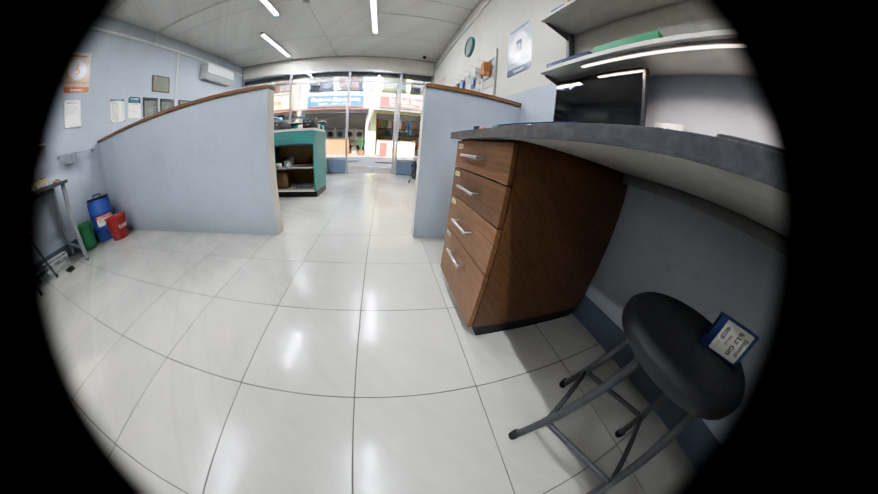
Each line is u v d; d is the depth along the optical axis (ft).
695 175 0.406
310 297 2.967
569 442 0.834
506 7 3.748
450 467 1.067
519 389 1.762
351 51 10.698
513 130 1.394
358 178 13.103
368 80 12.364
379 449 1.206
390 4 5.850
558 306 2.580
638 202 1.789
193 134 3.349
